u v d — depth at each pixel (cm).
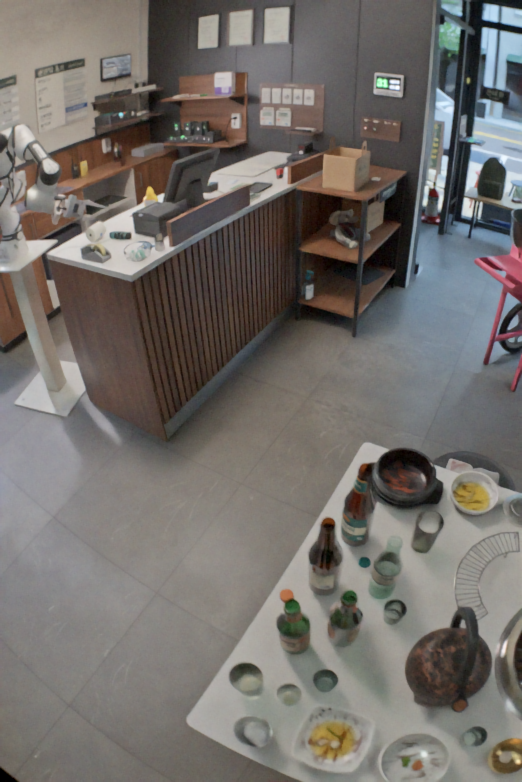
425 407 252.1
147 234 194.6
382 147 298.0
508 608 91.0
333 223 283.5
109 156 337.4
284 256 283.0
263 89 302.9
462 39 322.6
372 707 73.7
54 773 86.3
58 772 87.4
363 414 246.4
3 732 92.4
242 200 220.9
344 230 283.7
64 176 302.2
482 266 227.0
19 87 223.0
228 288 236.5
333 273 334.6
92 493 194.8
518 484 210.5
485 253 421.6
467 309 336.0
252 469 214.5
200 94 307.7
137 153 347.9
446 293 353.1
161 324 195.8
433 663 71.0
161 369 205.0
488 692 74.7
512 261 232.6
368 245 286.9
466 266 394.7
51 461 206.6
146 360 193.0
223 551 179.0
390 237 336.1
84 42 253.0
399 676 79.3
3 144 146.7
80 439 220.4
